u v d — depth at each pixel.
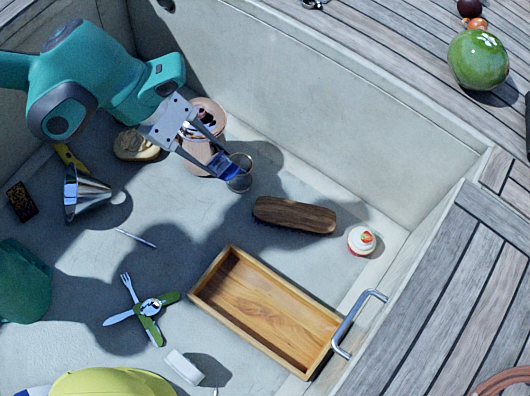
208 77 1.133
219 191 1.107
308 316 0.984
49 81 0.557
